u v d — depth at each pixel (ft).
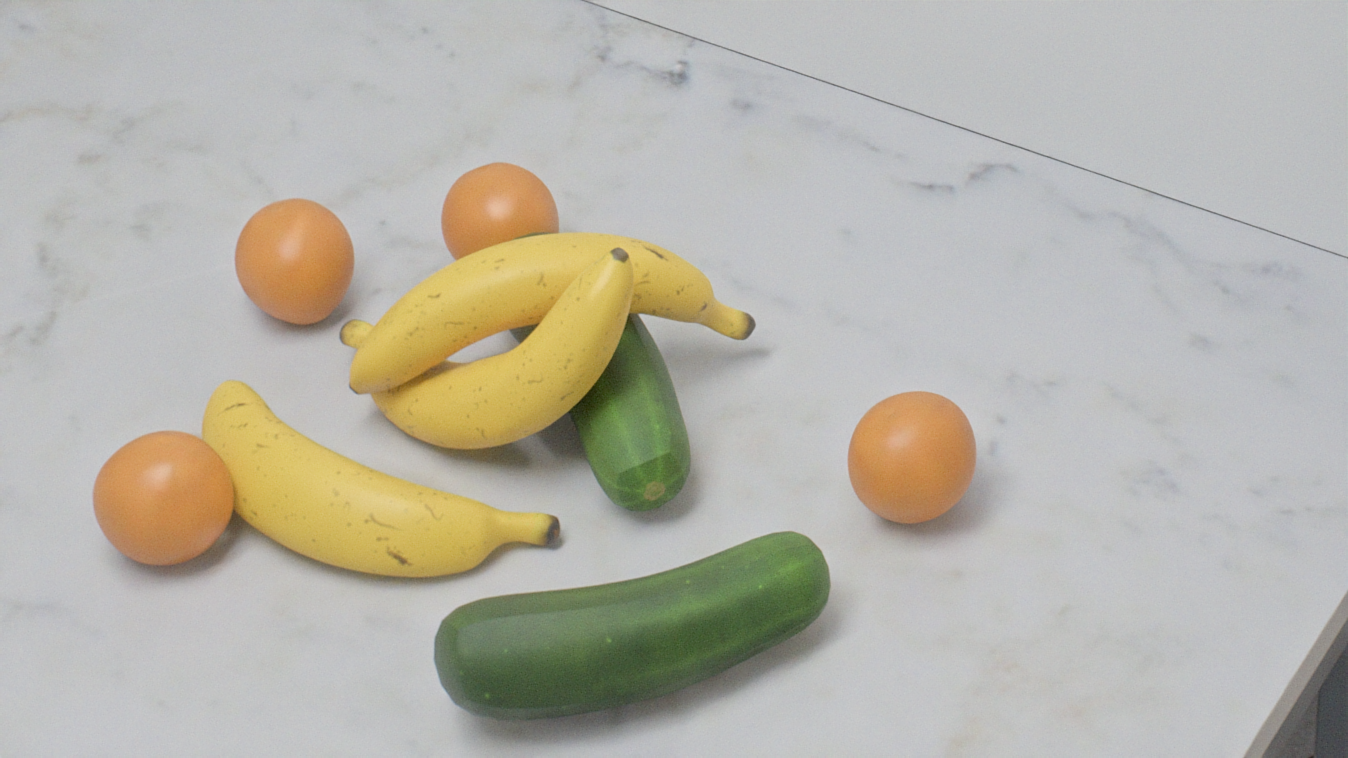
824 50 5.018
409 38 5.148
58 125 4.982
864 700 4.078
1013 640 4.154
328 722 4.054
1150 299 4.659
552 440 4.442
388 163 4.906
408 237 4.773
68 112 5.006
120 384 4.532
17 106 5.019
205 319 4.636
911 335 4.603
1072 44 4.763
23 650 4.150
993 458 4.410
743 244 4.757
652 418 4.281
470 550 4.216
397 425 4.421
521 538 4.263
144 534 4.168
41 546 4.292
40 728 4.049
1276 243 4.753
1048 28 4.769
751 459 4.411
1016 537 4.295
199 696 4.088
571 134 4.958
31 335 4.612
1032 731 4.037
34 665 4.130
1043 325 4.618
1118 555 4.269
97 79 5.070
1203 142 4.742
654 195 4.845
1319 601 4.204
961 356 4.568
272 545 4.291
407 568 4.202
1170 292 4.671
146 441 4.209
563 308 4.227
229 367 4.558
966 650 4.142
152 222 4.803
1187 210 4.812
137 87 5.054
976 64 4.878
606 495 4.305
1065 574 4.243
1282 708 4.104
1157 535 4.297
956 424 4.252
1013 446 4.428
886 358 4.566
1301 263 4.719
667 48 5.125
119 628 4.178
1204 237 4.764
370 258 4.737
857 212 4.812
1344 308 4.642
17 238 4.776
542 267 4.327
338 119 4.990
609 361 4.360
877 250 4.746
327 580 4.242
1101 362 4.557
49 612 4.200
